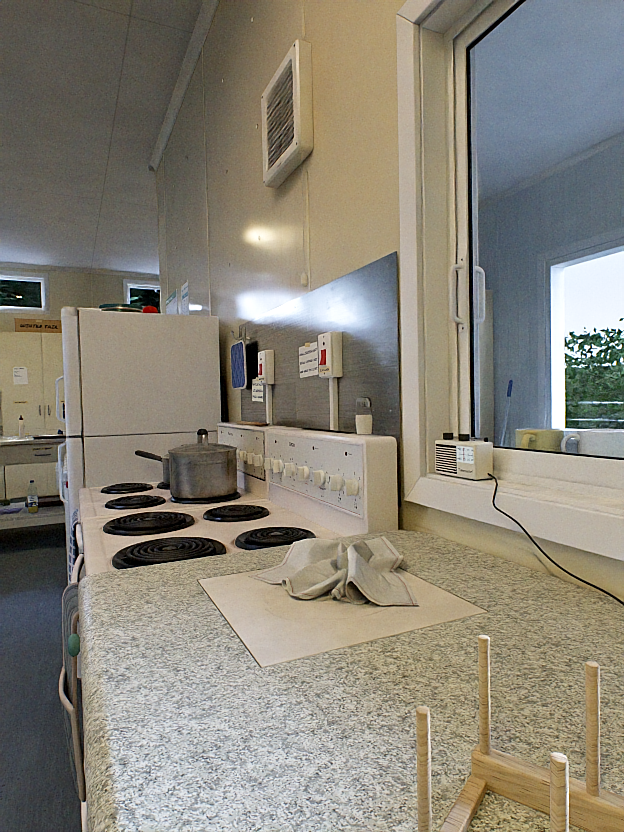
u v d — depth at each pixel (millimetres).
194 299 2959
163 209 3764
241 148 2097
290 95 1533
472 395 1042
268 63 1796
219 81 2347
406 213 1075
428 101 1047
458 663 538
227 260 2334
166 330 2216
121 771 391
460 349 1059
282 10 1670
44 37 2578
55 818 1498
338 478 1168
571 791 333
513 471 944
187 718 455
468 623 633
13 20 2460
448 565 854
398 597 716
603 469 784
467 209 1031
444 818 341
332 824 338
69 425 2071
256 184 1950
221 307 2452
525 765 357
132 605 714
